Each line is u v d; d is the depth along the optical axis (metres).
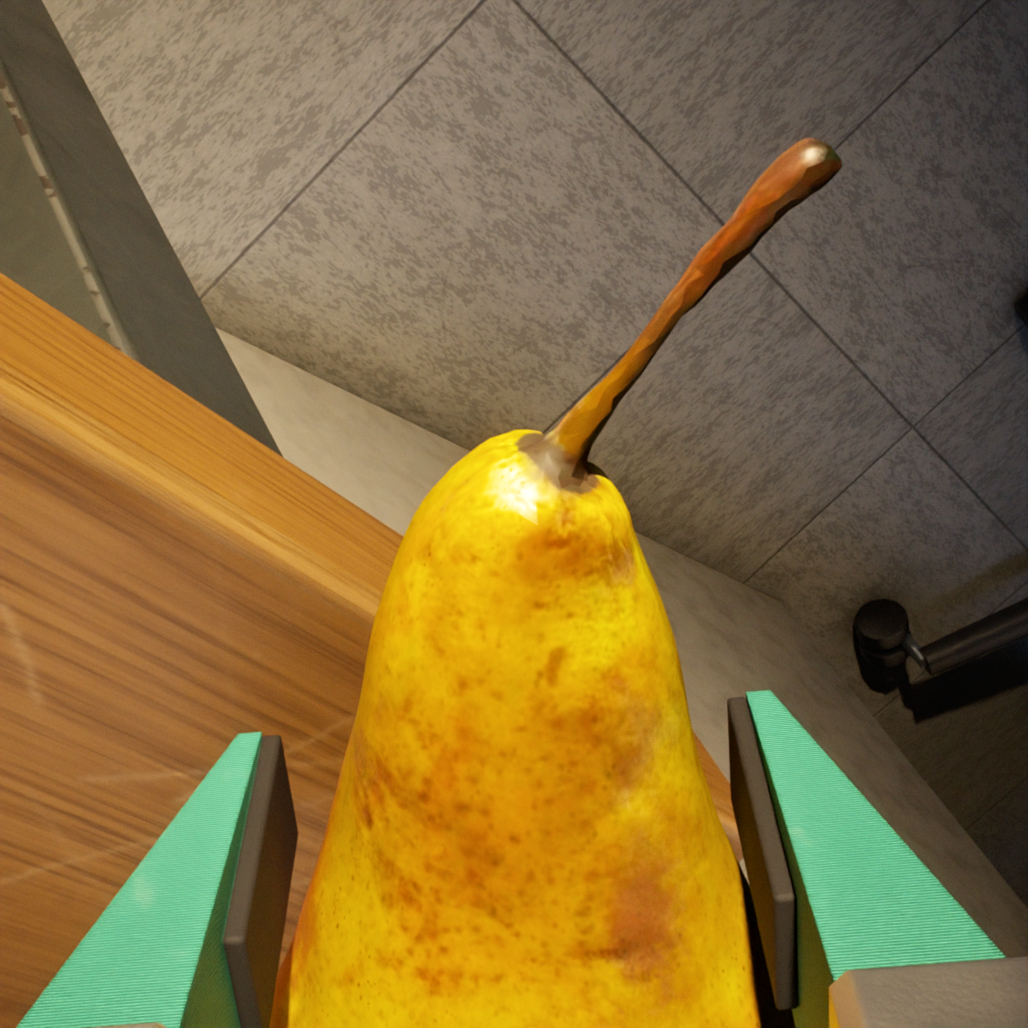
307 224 1.121
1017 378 1.503
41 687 0.222
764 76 1.195
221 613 0.227
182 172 1.062
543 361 1.273
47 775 0.232
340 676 0.243
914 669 1.716
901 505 1.547
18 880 0.242
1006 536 1.640
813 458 1.460
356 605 0.238
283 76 1.050
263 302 1.144
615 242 1.232
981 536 1.624
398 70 1.079
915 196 1.322
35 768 0.230
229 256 1.112
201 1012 0.142
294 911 0.271
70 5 0.971
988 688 1.792
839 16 1.189
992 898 1.259
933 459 1.525
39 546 0.208
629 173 1.199
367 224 1.139
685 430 1.378
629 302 1.272
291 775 0.251
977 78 1.274
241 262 1.118
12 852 0.238
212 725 0.239
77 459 0.203
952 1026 0.120
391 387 1.231
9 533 0.205
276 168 1.087
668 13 1.132
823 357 1.390
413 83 1.088
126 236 0.433
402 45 1.069
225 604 0.226
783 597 1.561
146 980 0.140
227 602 0.226
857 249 1.331
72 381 0.209
